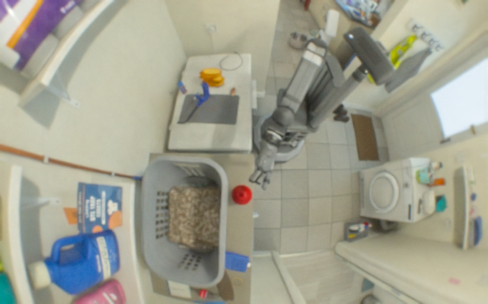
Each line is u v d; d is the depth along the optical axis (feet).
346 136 5.832
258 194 5.354
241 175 2.533
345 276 4.462
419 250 2.093
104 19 0.908
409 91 3.613
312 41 1.466
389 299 2.899
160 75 2.710
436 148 2.625
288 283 2.691
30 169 0.456
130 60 1.697
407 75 2.702
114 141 1.664
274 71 6.544
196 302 1.951
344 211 5.142
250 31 3.105
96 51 1.011
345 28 4.791
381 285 2.045
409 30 1.606
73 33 0.362
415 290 1.070
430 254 1.634
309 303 4.242
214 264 1.811
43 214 0.533
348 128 5.917
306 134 3.807
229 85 3.142
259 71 4.676
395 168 3.406
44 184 0.594
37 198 0.495
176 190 2.214
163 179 2.089
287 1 8.680
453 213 1.619
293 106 1.506
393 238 3.638
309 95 2.853
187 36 3.136
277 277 3.097
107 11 0.885
